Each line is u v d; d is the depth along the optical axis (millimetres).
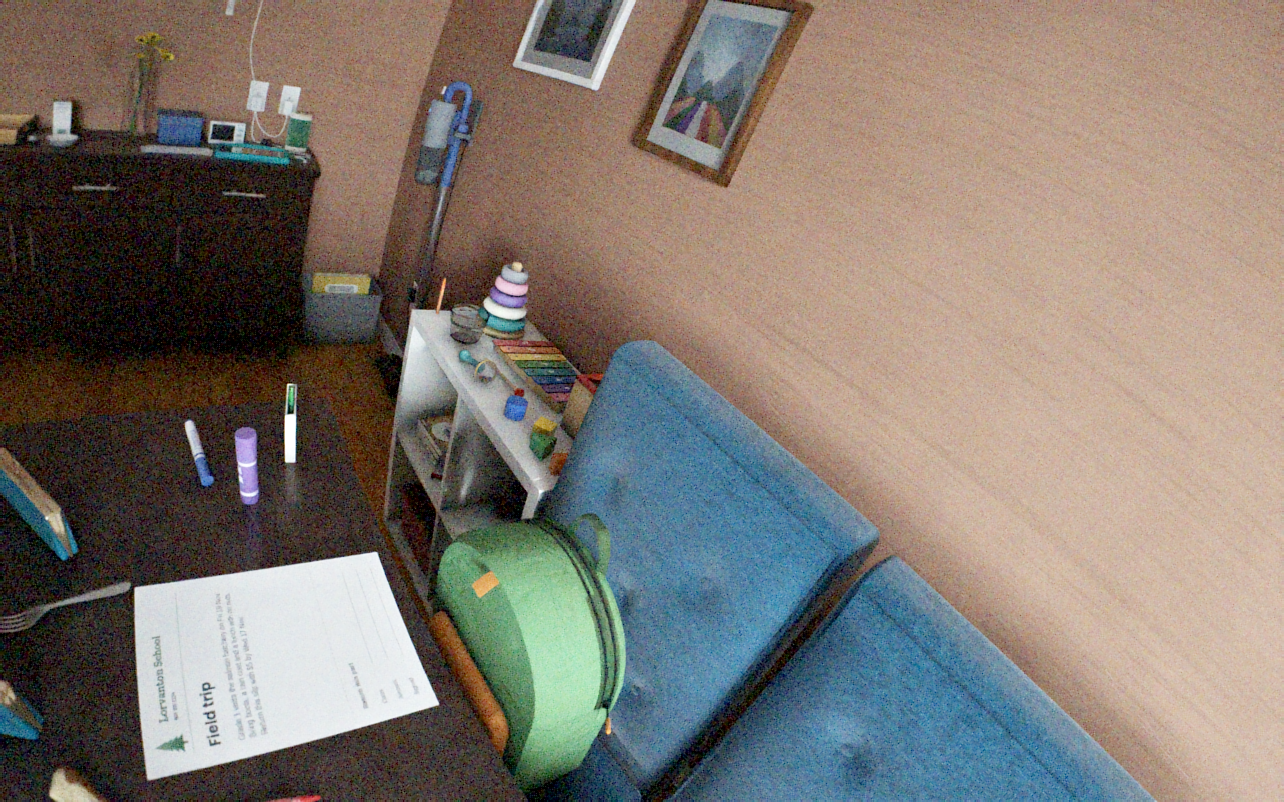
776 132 904
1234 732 545
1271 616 515
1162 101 515
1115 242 598
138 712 324
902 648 525
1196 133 498
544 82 1339
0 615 287
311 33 1471
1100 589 668
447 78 1757
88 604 355
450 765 450
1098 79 561
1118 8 515
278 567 514
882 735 525
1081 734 463
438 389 1394
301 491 610
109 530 420
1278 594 508
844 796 551
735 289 1012
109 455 480
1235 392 528
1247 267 494
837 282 877
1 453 338
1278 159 439
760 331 989
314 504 605
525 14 1382
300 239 1662
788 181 906
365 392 2007
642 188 1136
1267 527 515
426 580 1440
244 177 1383
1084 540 679
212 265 1479
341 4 1469
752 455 666
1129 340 609
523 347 1240
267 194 1481
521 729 585
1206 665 574
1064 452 685
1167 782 607
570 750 667
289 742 387
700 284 1065
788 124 886
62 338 1179
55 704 278
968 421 771
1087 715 687
